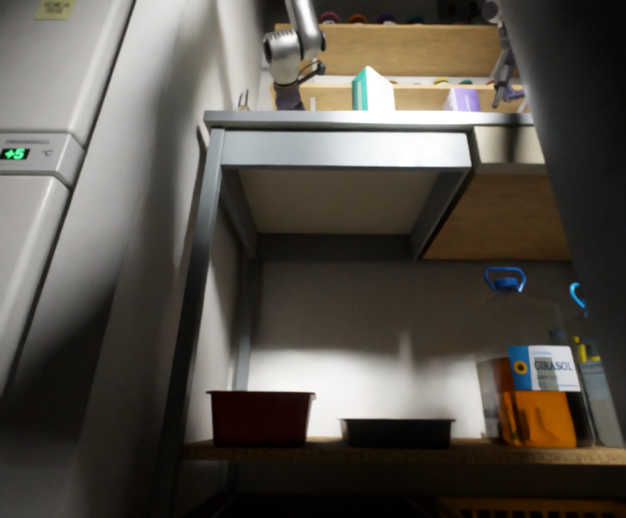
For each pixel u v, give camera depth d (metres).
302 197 1.103
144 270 0.602
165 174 0.679
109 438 0.508
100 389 0.486
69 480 0.427
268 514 0.797
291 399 0.633
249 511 0.798
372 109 0.885
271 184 1.044
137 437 0.585
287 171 0.988
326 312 1.250
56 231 0.661
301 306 1.259
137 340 0.582
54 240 0.673
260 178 1.018
